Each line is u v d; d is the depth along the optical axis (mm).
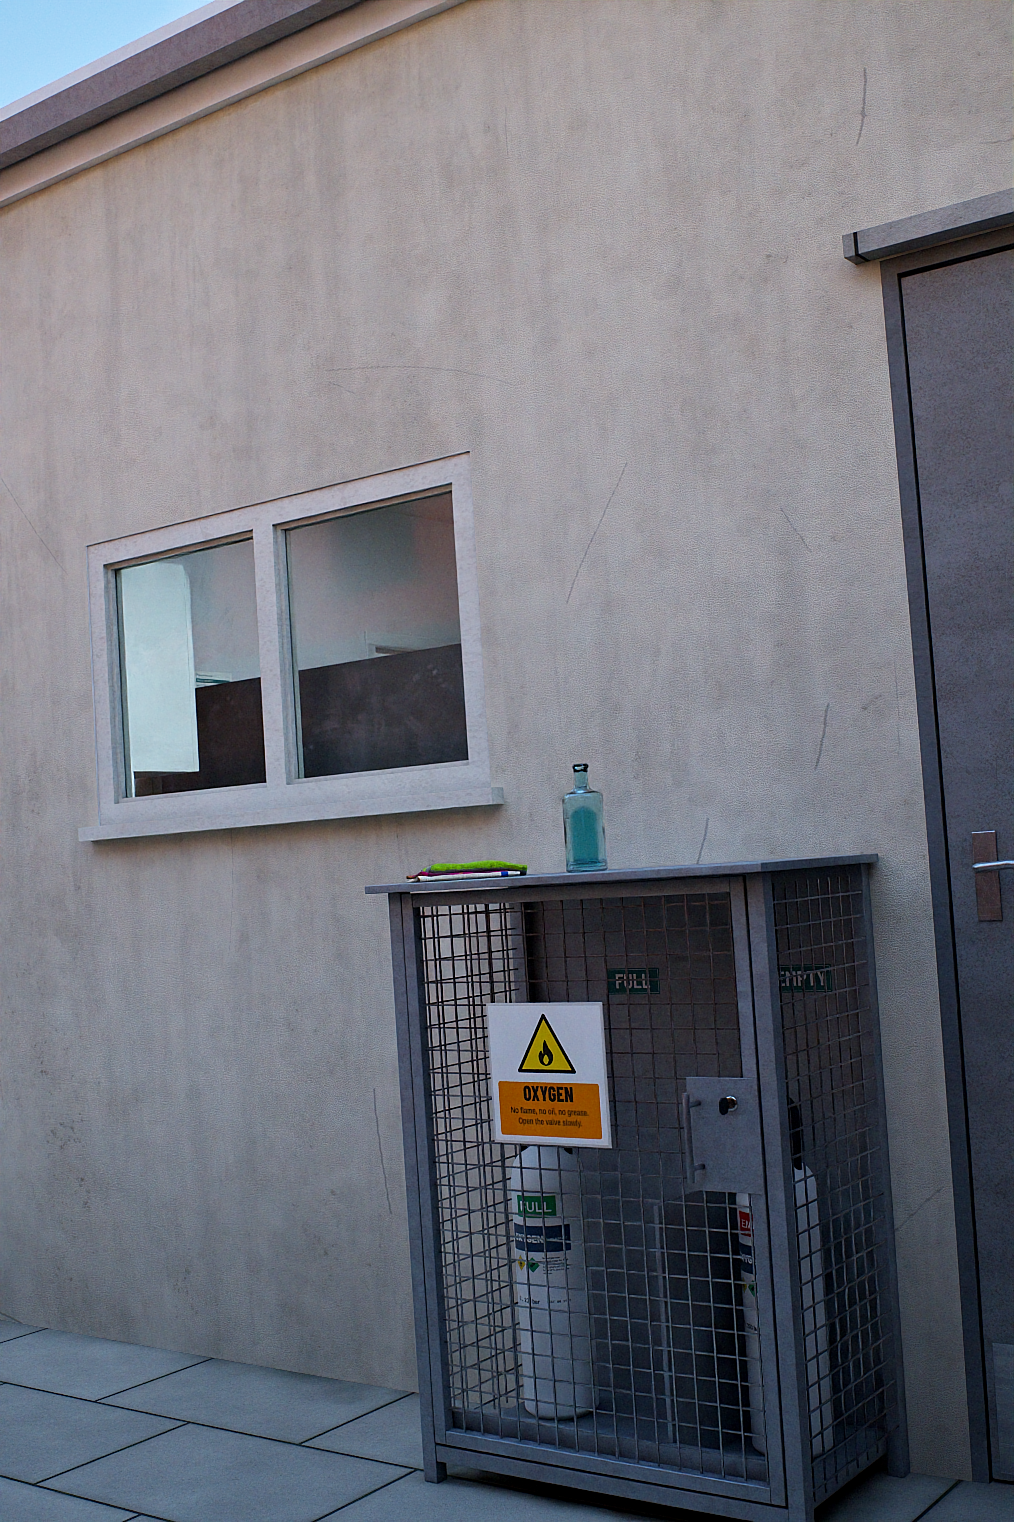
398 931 3062
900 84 2938
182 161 4004
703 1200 2902
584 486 3321
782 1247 2605
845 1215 2972
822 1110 2752
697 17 3180
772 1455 2607
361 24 3637
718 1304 2682
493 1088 2928
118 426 4123
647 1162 3212
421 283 3568
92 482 4176
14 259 4372
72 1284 4192
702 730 3160
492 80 3464
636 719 3245
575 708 3327
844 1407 2967
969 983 2856
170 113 3988
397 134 3612
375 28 3614
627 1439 2778
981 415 2853
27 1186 4297
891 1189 2922
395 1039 3586
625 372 3268
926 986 2896
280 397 3804
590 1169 3287
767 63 3092
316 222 3747
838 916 2988
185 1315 3954
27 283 4338
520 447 3412
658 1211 2784
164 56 3871
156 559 4077
